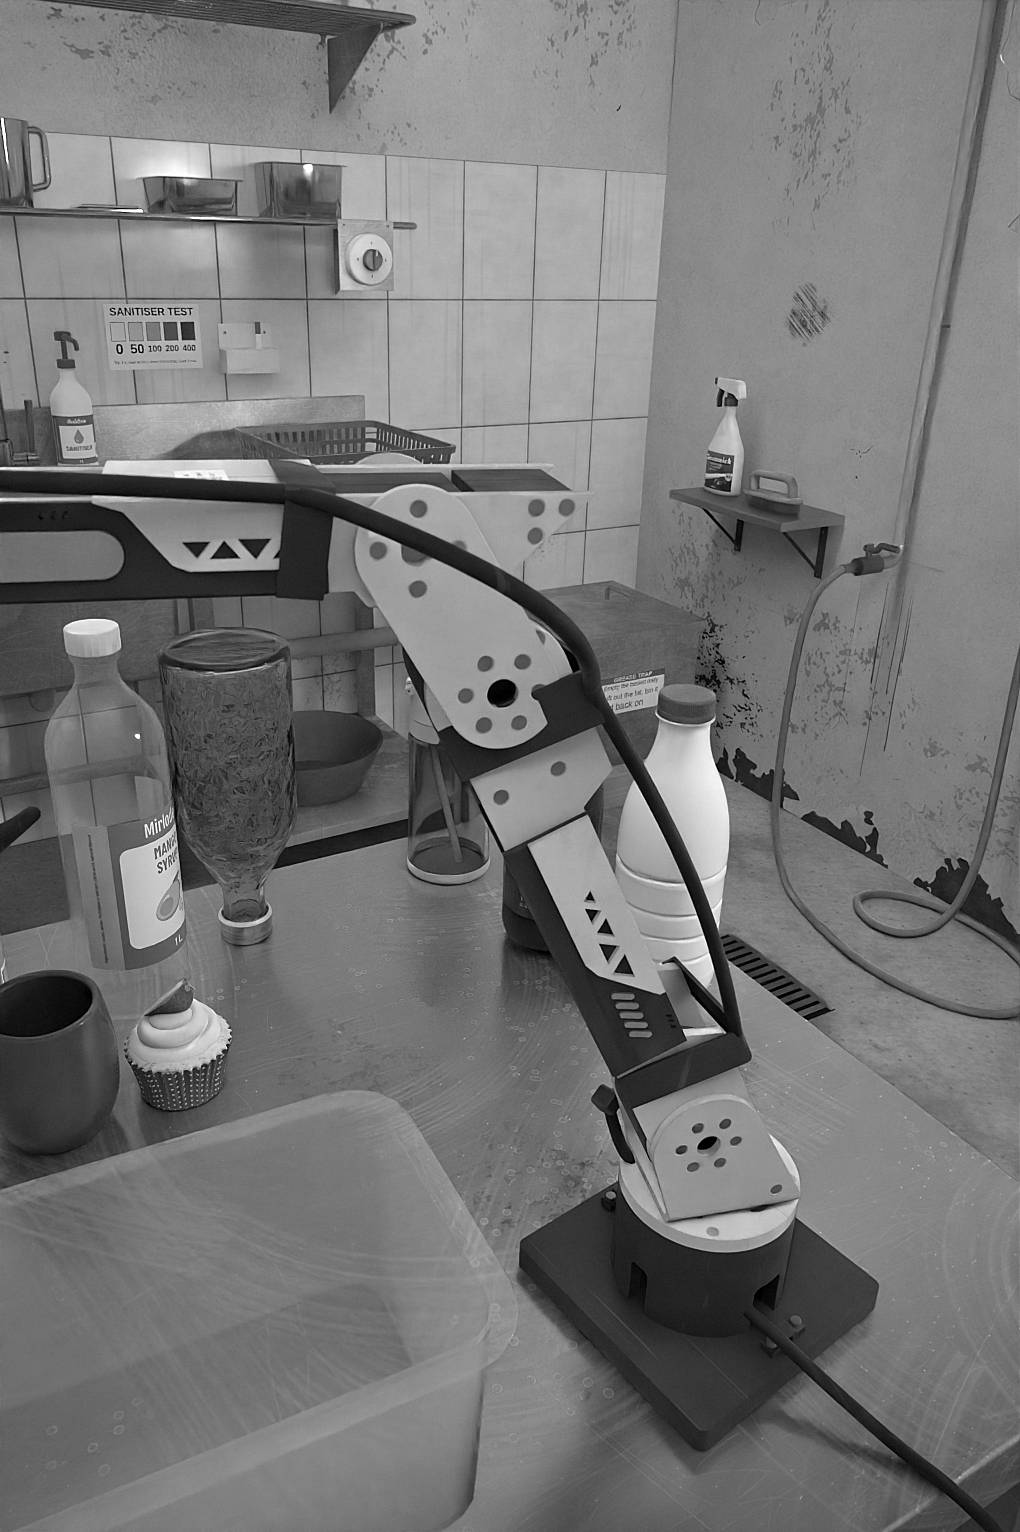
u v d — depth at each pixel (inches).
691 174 111.85
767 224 104.62
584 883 18.44
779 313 105.39
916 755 101.28
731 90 105.33
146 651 83.16
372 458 17.39
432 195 103.73
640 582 131.50
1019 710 91.36
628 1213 23.30
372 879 40.64
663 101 112.10
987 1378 23.20
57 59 85.77
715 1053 20.61
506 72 103.24
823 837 112.13
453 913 38.72
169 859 31.94
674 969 22.52
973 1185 28.02
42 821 106.73
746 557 115.35
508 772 17.51
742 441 112.72
